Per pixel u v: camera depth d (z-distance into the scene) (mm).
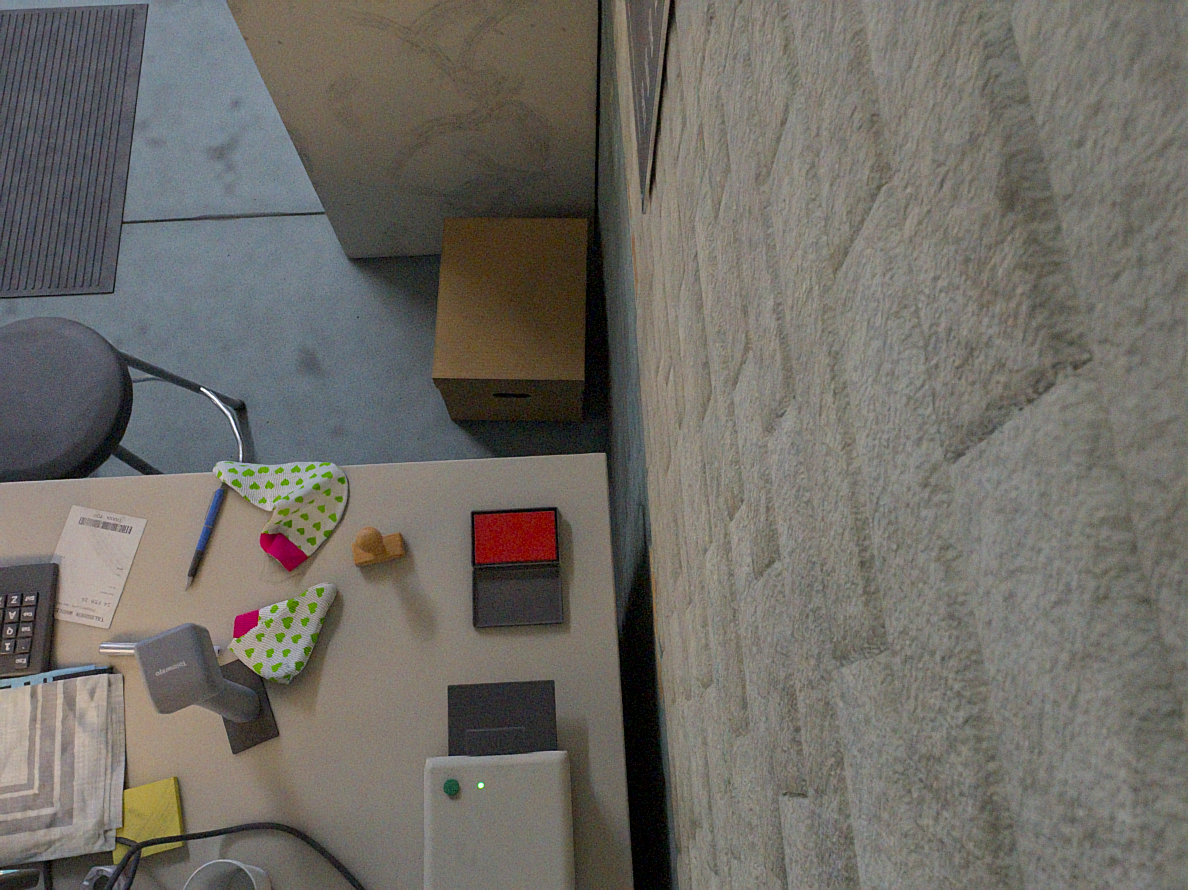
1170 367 145
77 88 2496
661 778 1178
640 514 1297
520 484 1191
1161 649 158
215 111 2479
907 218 251
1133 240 153
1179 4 138
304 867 1050
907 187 250
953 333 225
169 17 2580
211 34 2560
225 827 1064
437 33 1639
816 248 344
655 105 805
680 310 748
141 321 2284
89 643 1131
